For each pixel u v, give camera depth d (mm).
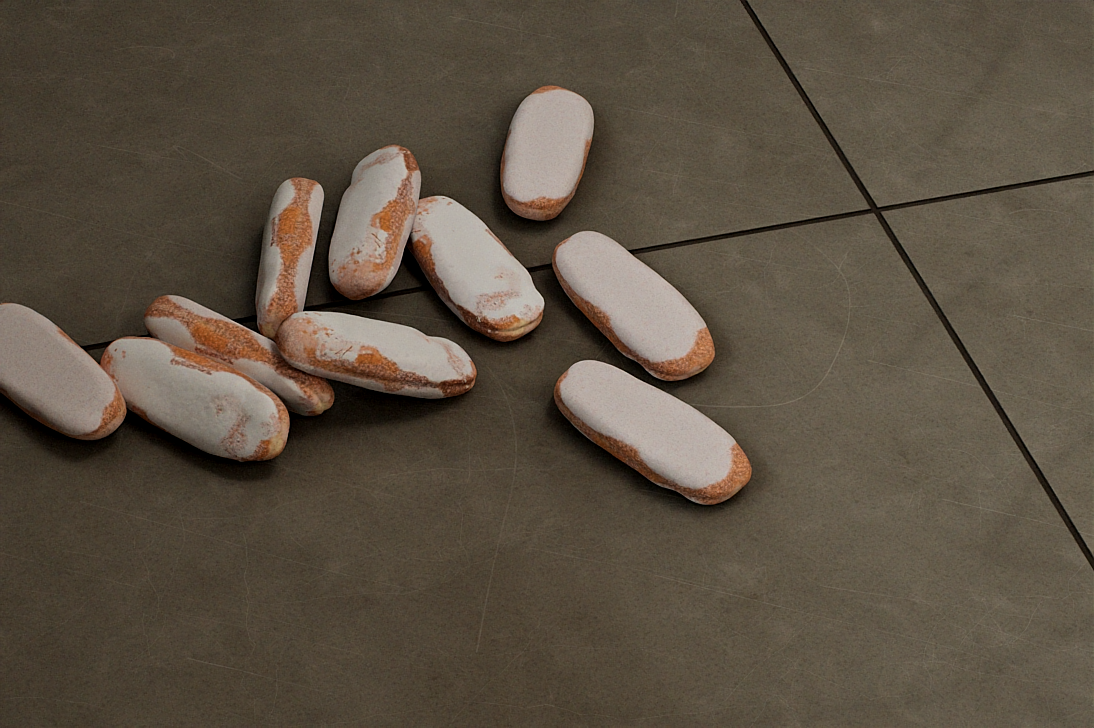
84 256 1539
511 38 1702
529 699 1343
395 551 1404
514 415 1476
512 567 1402
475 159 1620
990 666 1378
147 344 1438
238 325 1444
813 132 1659
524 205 1560
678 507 1439
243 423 1411
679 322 1497
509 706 1339
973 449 1483
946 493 1459
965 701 1361
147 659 1343
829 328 1541
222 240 1556
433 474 1443
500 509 1429
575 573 1402
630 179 1617
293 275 1475
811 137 1656
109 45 1671
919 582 1414
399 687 1342
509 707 1339
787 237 1591
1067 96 1703
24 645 1343
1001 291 1573
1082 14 1764
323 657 1352
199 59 1667
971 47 1730
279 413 1410
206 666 1343
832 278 1570
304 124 1631
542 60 1689
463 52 1689
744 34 1722
